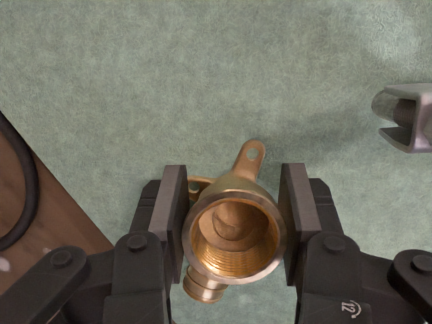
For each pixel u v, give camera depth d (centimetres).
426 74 12.0
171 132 13.7
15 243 17.0
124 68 12.9
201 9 11.8
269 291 16.2
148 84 13.0
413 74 12.0
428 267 8.0
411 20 11.4
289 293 16.2
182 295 16.6
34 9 12.4
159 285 8.4
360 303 7.1
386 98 9.6
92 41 12.6
